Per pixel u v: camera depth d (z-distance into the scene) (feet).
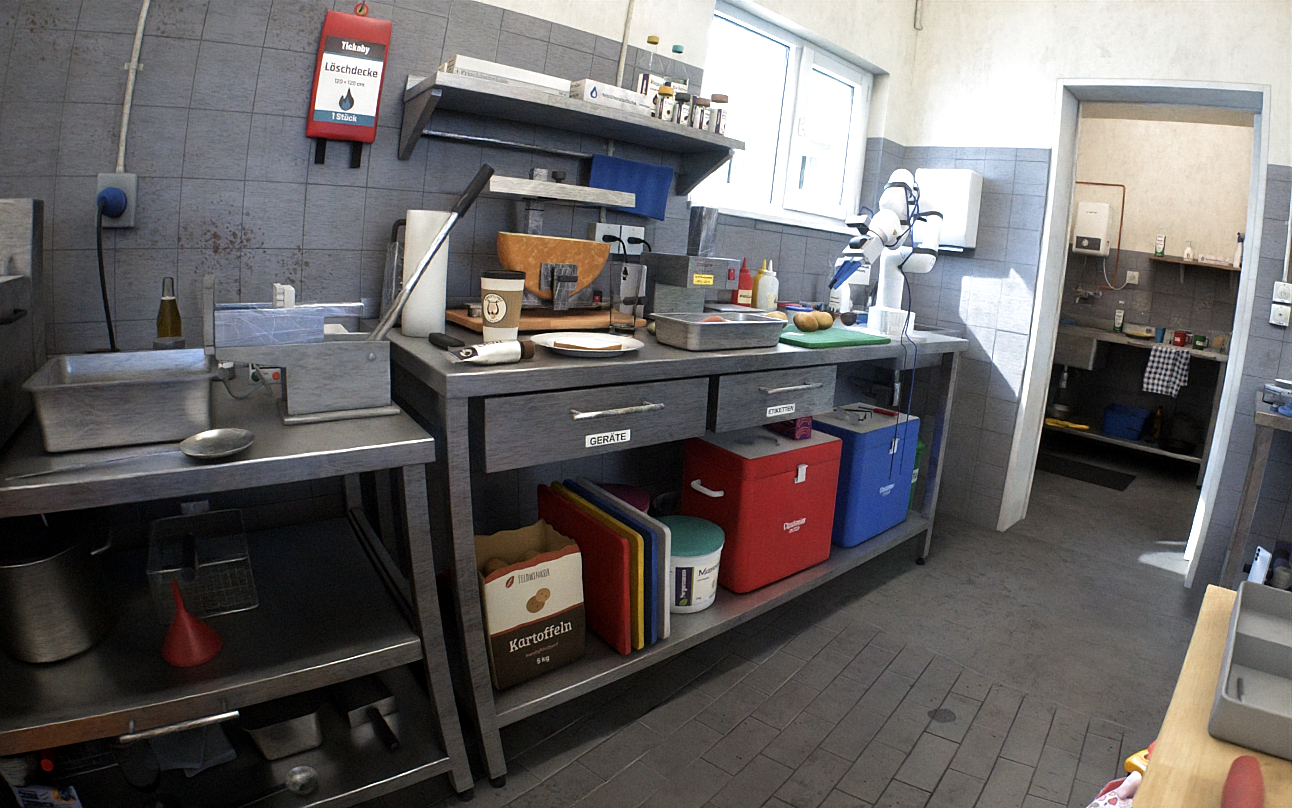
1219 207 13.185
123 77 2.349
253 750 2.511
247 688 2.068
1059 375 15.874
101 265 2.112
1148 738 4.668
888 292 6.701
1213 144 13.116
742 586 5.532
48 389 1.442
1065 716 5.024
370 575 3.368
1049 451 14.343
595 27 5.407
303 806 2.313
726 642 5.805
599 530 4.343
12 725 1.007
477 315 4.282
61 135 2.067
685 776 3.967
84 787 1.525
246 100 3.158
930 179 9.246
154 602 2.283
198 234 3.080
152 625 2.114
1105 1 7.828
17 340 1.455
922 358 8.951
